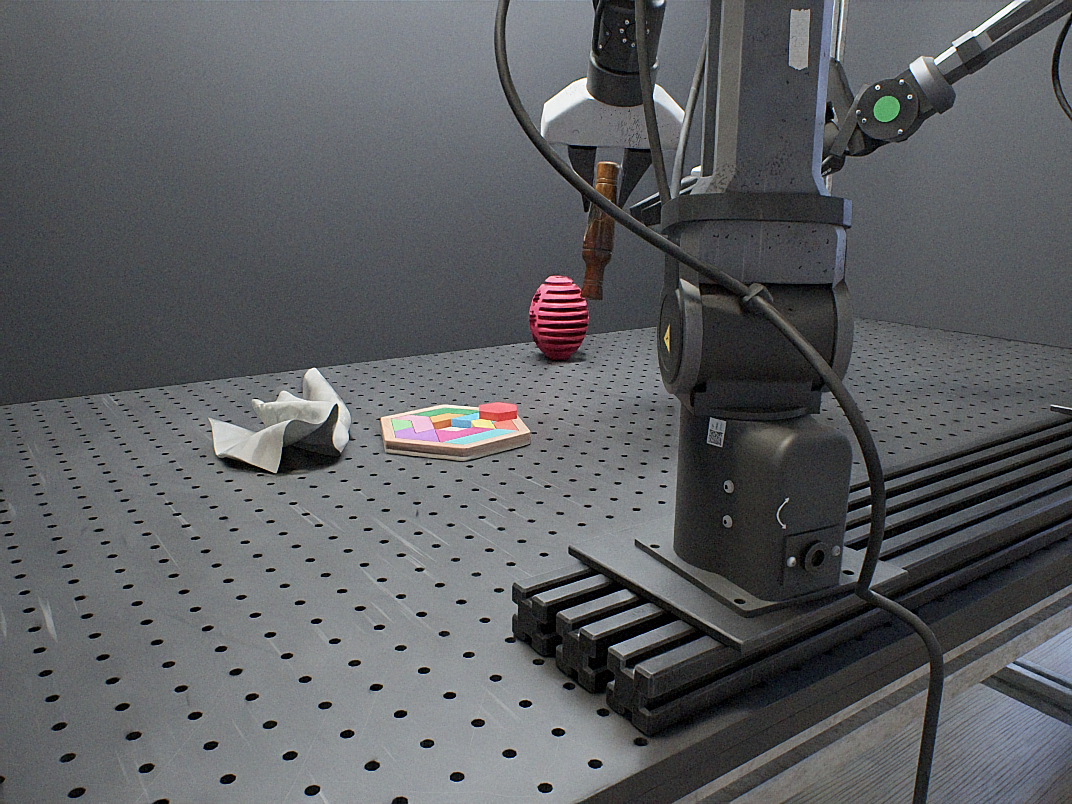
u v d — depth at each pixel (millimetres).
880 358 1170
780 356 403
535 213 1229
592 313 1329
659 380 1035
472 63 1122
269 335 1044
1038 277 1269
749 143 387
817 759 447
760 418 408
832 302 405
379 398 938
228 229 990
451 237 1159
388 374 1055
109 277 929
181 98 932
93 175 900
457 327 1195
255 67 969
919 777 390
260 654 430
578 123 785
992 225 1313
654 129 440
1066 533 576
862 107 819
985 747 1494
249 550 551
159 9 902
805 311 401
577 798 331
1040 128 1238
